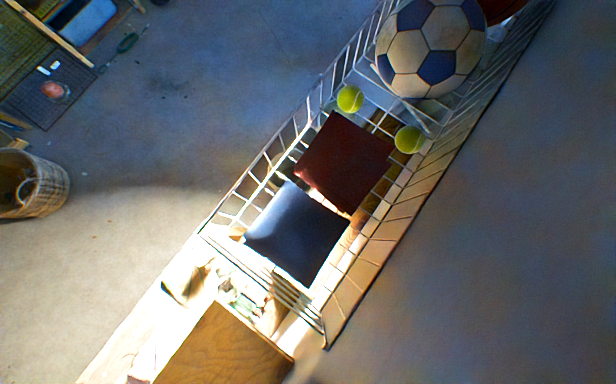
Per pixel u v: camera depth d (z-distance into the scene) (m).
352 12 2.349
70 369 1.820
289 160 1.943
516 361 0.137
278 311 1.075
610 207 0.145
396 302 0.297
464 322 0.186
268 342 0.508
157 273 1.936
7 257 1.971
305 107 2.178
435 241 0.308
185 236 1.986
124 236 1.991
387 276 0.371
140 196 2.049
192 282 1.101
